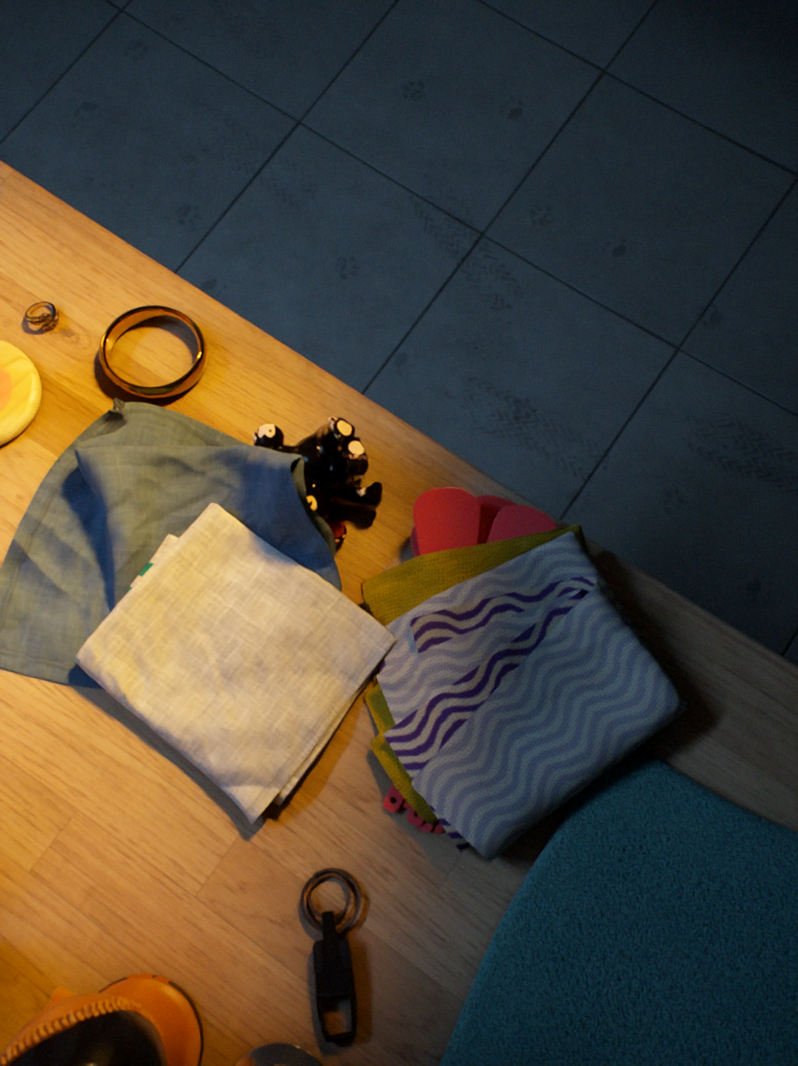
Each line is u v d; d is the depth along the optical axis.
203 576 0.594
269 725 0.571
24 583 0.611
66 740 0.585
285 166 1.760
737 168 1.755
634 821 0.567
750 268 1.701
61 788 0.577
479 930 0.555
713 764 0.581
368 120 1.786
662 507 1.582
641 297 1.687
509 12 1.846
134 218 1.730
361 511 0.625
